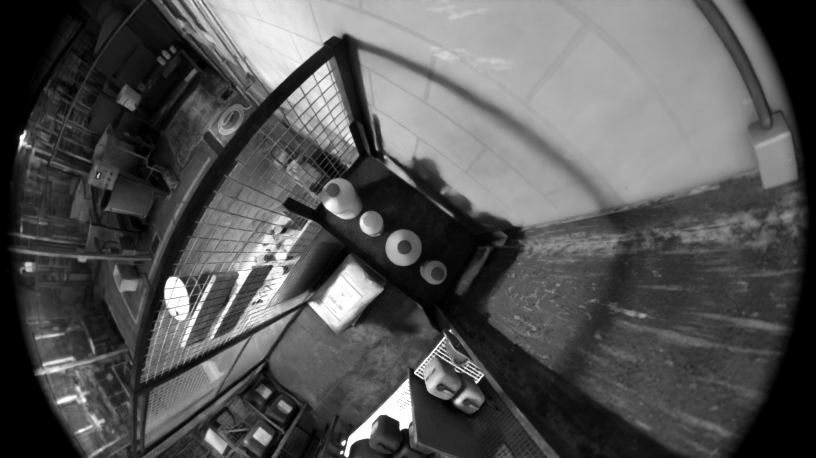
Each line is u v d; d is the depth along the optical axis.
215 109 2.632
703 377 0.080
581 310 0.410
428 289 1.032
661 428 0.093
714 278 0.134
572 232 0.553
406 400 2.245
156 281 0.373
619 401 0.188
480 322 0.800
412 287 1.030
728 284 0.103
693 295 0.165
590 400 0.238
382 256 1.041
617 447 0.130
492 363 0.551
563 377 0.329
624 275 0.346
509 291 0.772
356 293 1.840
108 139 1.360
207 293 0.652
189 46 2.161
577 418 0.232
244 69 1.386
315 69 0.485
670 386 0.124
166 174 2.287
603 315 0.342
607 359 0.267
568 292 0.490
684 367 0.120
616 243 0.419
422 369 2.192
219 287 0.696
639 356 0.210
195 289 1.749
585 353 0.323
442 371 1.879
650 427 0.109
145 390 0.358
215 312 0.753
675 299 0.199
